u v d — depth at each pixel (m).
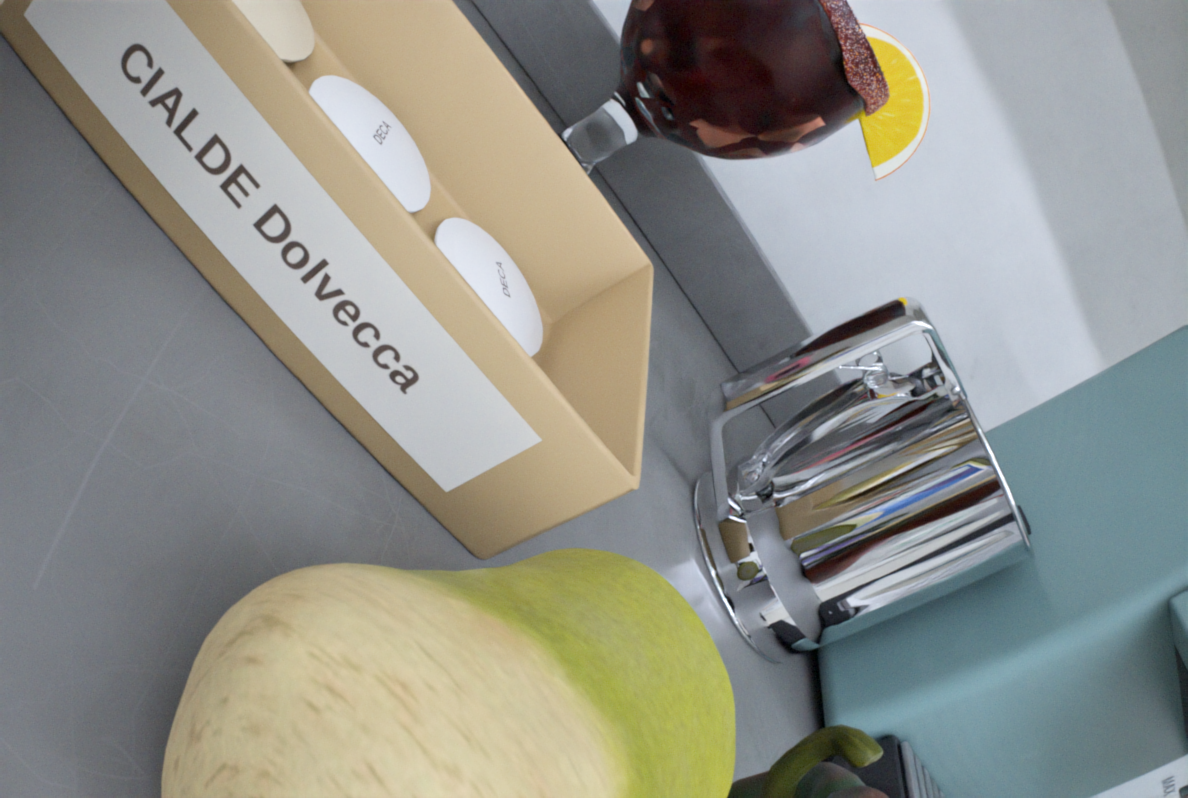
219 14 0.125
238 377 0.156
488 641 0.084
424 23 0.240
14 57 0.130
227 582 0.131
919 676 0.323
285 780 0.064
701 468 0.383
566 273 0.289
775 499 0.321
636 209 0.493
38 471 0.106
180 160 0.142
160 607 0.116
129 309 0.137
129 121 0.138
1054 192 0.484
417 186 0.242
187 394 0.142
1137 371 0.366
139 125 0.138
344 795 0.062
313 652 0.072
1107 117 0.448
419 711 0.068
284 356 0.167
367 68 0.250
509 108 0.255
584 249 0.282
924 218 0.512
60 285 0.124
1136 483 0.316
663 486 0.330
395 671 0.071
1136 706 0.301
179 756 0.078
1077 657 0.287
